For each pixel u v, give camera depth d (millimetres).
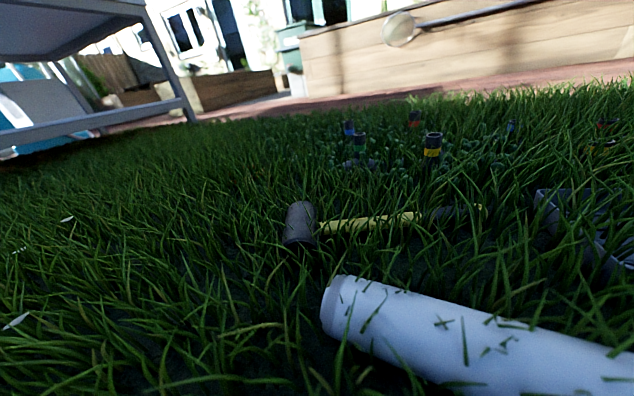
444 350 147
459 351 144
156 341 226
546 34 1428
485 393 136
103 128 2021
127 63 7303
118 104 3615
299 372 198
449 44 1636
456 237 290
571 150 331
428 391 167
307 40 1990
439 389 153
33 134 872
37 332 226
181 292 253
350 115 962
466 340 146
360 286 195
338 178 430
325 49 1975
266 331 235
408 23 1584
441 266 224
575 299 168
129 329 209
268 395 187
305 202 350
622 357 129
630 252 221
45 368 208
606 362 126
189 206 413
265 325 175
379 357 171
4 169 981
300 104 2026
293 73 2640
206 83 2966
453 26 1574
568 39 1404
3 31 1163
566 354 131
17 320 205
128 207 457
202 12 5444
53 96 1369
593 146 383
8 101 1261
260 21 5003
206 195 492
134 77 7514
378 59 1862
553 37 1424
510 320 152
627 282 181
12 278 379
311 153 615
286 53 2466
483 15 1487
